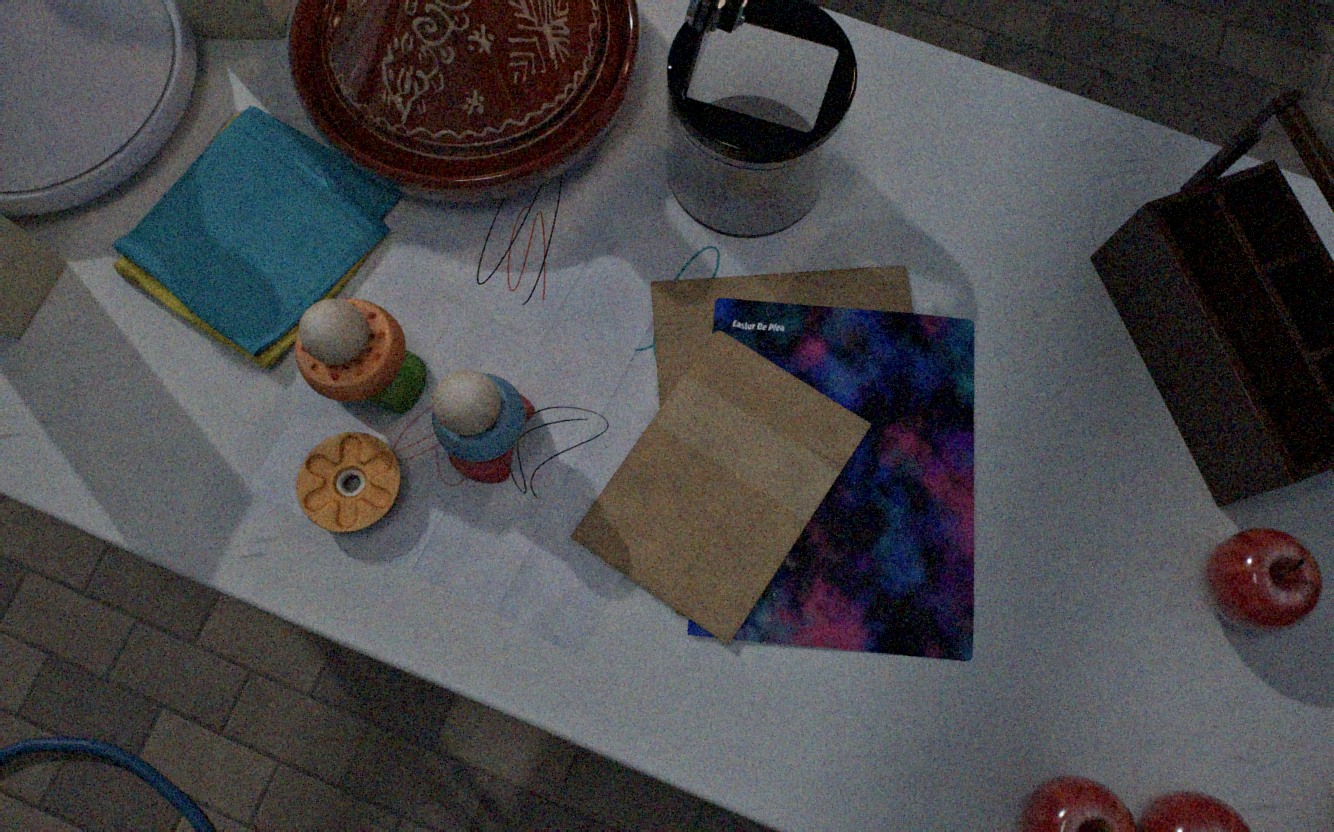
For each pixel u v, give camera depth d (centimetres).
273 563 74.0
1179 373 74.2
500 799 138.8
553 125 78.1
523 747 140.6
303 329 66.4
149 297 79.7
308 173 81.4
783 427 76.0
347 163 82.3
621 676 71.9
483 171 78.4
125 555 147.8
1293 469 66.0
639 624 72.8
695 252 80.8
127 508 75.1
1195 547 74.4
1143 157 83.2
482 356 78.4
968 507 74.8
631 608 73.2
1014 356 78.5
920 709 71.3
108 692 142.5
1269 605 66.6
